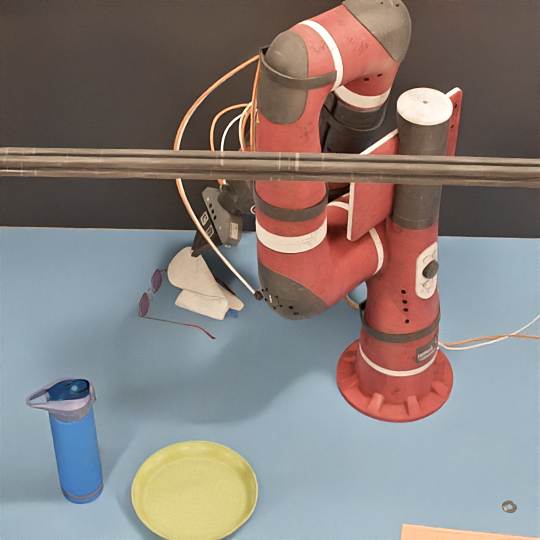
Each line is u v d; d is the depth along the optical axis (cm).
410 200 204.9
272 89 183.0
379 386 231.5
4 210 263.5
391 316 221.8
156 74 239.8
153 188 258.7
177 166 124.3
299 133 185.2
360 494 220.8
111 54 236.9
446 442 228.7
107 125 248.1
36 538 213.8
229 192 232.4
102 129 248.8
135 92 242.7
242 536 214.7
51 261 259.6
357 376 235.5
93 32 233.6
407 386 230.5
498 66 236.7
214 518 216.4
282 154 125.0
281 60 180.6
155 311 250.3
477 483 222.5
